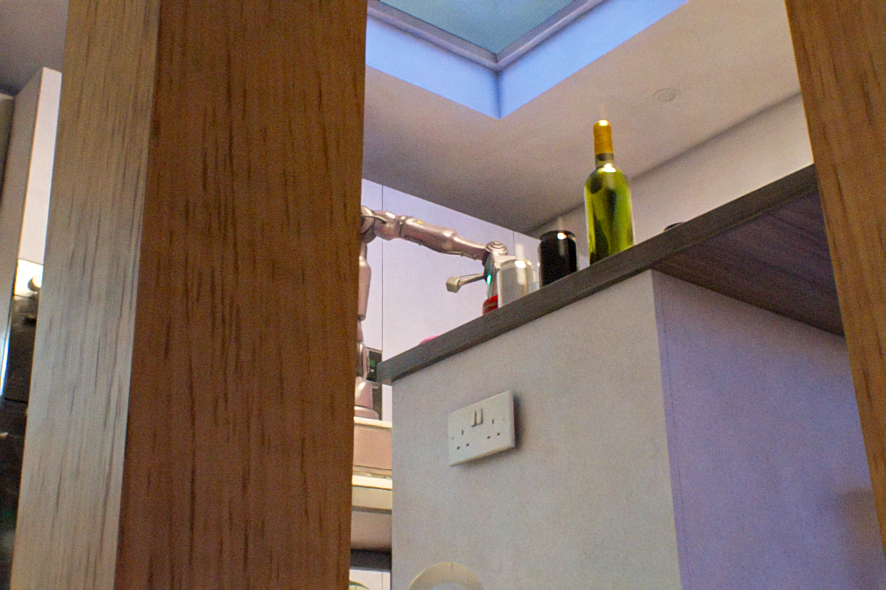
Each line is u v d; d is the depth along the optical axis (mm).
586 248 4805
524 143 4431
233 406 231
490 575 1816
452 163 4562
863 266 230
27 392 3132
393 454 2083
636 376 1676
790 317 1879
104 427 223
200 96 248
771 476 1722
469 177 4664
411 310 4055
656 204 4555
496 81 4336
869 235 230
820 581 1715
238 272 241
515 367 1883
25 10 3666
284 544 228
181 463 220
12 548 2981
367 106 4186
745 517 1656
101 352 232
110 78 263
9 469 3039
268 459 232
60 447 238
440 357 2027
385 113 4230
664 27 3783
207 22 256
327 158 265
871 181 232
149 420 219
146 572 210
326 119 268
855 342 229
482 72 4304
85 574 216
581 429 1736
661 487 1594
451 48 4216
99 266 243
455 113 4235
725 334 1763
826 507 1781
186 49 250
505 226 5059
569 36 4074
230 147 249
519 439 1836
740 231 1597
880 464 219
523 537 1779
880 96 234
